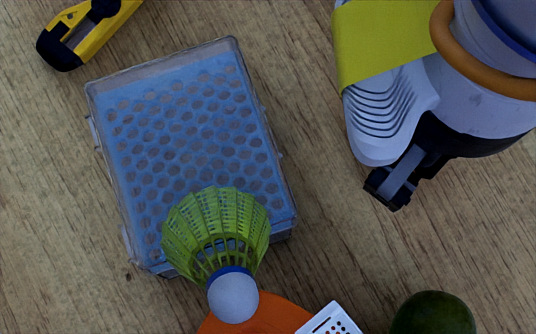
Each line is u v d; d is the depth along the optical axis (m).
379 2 0.384
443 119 0.407
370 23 0.387
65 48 0.608
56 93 0.616
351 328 0.461
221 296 0.425
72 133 0.608
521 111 0.368
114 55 0.622
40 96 0.615
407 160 0.468
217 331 0.463
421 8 0.367
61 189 0.598
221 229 0.460
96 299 0.579
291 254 0.583
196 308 0.576
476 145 0.421
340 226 0.587
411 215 0.588
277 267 0.581
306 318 0.464
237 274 0.434
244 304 0.425
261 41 0.622
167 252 0.485
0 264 0.586
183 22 0.627
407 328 0.507
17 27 0.629
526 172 0.593
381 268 0.579
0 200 0.597
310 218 0.589
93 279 0.582
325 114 0.607
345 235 0.585
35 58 0.623
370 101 0.389
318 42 0.620
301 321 0.463
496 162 0.595
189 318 0.574
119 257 0.586
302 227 0.588
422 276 0.577
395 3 0.378
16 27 0.629
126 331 0.573
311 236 0.586
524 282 0.575
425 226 0.586
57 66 0.607
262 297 0.467
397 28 0.376
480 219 0.586
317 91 0.611
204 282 0.449
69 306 0.578
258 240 0.472
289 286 0.578
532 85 0.300
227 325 0.464
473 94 0.367
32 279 0.583
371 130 0.386
